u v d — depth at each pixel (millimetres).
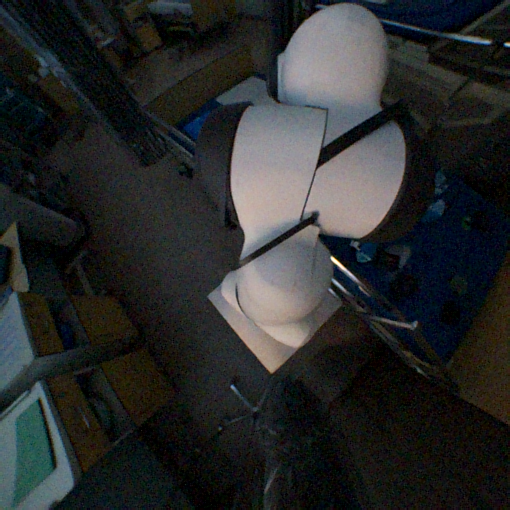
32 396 551
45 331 726
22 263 912
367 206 117
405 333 572
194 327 1375
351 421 844
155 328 1409
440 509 359
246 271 144
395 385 817
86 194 2010
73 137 2542
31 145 2689
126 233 1730
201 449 1030
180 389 1246
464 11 744
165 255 1595
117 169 2050
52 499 440
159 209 1759
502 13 1702
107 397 825
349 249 683
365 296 629
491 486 338
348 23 86
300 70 113
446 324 552
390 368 946
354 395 1002
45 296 889
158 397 1024
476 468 362
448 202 679
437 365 373
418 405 622
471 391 418
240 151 117
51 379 613
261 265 135
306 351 1228
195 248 1576
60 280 1556
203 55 2737
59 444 486
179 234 1640
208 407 1188
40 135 2376
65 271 1605
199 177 142
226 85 1140
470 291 566
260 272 135
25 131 2223
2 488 469
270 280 131
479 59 1968
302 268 130
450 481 375
